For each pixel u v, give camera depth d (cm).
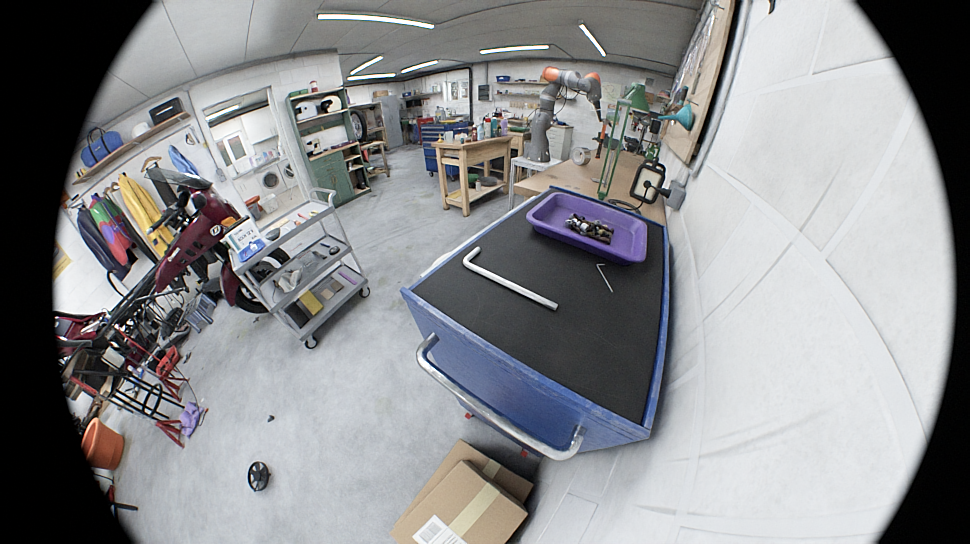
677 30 99.2
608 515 20.9
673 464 17.3
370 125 526.3
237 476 49.9
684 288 39.9
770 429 8.4
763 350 13.0
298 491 59.3
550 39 218.6
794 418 6.7
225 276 88.3
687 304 35.6
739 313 19.0
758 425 9.8
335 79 191.6
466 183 220.9
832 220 6.9
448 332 34.6
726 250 26.6
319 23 89.8
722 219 30.4
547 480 59.4
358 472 75.3
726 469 10.3
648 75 259.7
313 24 86.9
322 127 216.8
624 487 22.9
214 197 62.7
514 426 28.9
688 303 35.3
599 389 26.3
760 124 18.4
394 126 576.3
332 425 89.2
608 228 53.0
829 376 5.2
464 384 54.9
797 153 10.9
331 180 247.7
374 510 63.9
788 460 5.5
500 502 45.8
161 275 39.6
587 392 26.0
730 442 11.7
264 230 91.8
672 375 29.7
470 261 43.8
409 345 130.9
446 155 214.3
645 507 16.2
